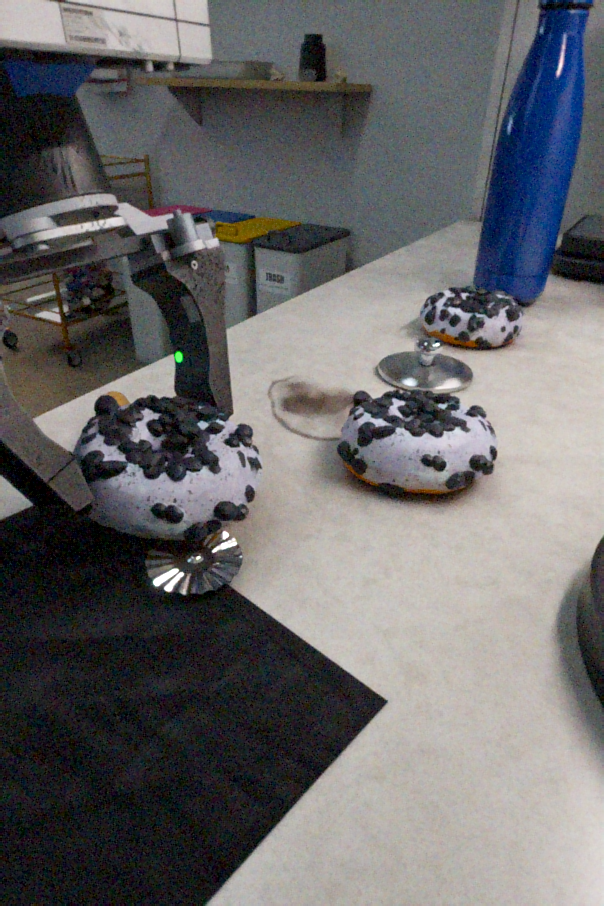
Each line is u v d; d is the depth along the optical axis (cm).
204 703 19.9
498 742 19.1
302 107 229.2
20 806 16.9
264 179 250.6
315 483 31.3
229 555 25.3
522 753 18.8
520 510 29.8
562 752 18.9
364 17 204.8
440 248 78.9
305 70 206.6
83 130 22.6
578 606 23.6
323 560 26.3
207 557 25.2
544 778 18.2
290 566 25.9
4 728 19.0
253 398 39.6
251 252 219.3
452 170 211.4
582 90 49.1
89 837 16.3
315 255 214.3
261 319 53.0
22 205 21.2
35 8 16.3
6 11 15.6
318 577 25.3
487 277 56.9
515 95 50.3
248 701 20.0
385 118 215.5
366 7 203.2
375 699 20.2
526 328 53.0
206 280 29.1
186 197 274.8
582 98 49.3
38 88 20.7
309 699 20.2
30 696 20.0
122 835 16.4
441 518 29.1
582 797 17.7
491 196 54.4
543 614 23.9
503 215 53.6
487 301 49.8
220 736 18.9
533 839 16.7
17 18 15.9
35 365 266.0
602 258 65.8
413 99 208.0
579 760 18.7
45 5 16.5
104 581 24.6
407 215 226.4
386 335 50.5
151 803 17.1
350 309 56.1
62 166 21.6
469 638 22.7
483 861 16.2
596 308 58.5
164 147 269.2
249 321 52.5
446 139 208.1
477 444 29.9
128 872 15.6
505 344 49.4
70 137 21.8
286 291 213.2
